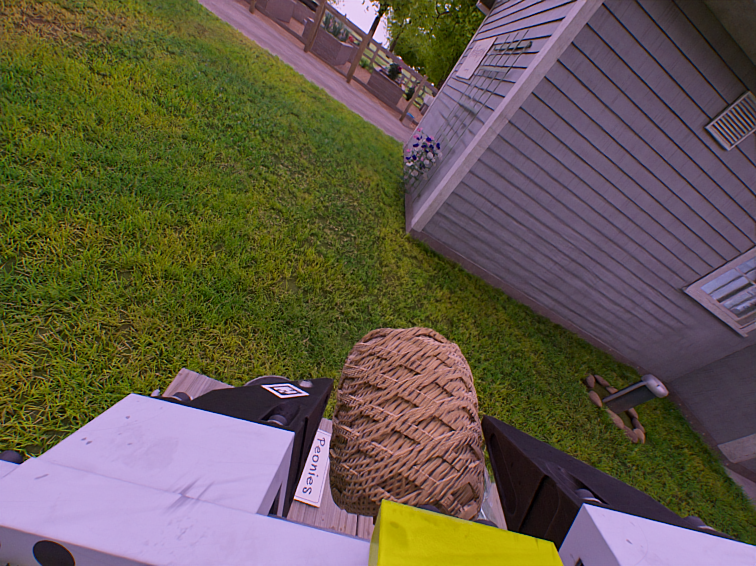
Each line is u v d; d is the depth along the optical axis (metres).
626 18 2.023
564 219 2.887
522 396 2.185
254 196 2.061
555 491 0.081
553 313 3.597
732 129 2.340
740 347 3.697
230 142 2.436
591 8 1.998
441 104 4.859
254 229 1.820
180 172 1.878
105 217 1.375
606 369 3.533
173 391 0.378
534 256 3.155
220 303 1.391
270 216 2.001
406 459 0.110
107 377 0.953
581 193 2.731
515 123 2.435
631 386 2.778
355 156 3.992
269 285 1.632
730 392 3.637
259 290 1.563
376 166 4.156
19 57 1.784
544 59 2.173
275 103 3.736
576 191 2.723
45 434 0.824
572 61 2.179
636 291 3.331
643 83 2.231
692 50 2.096
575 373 2.975
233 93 3.221
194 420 0.070
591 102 2.320
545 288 3.391
